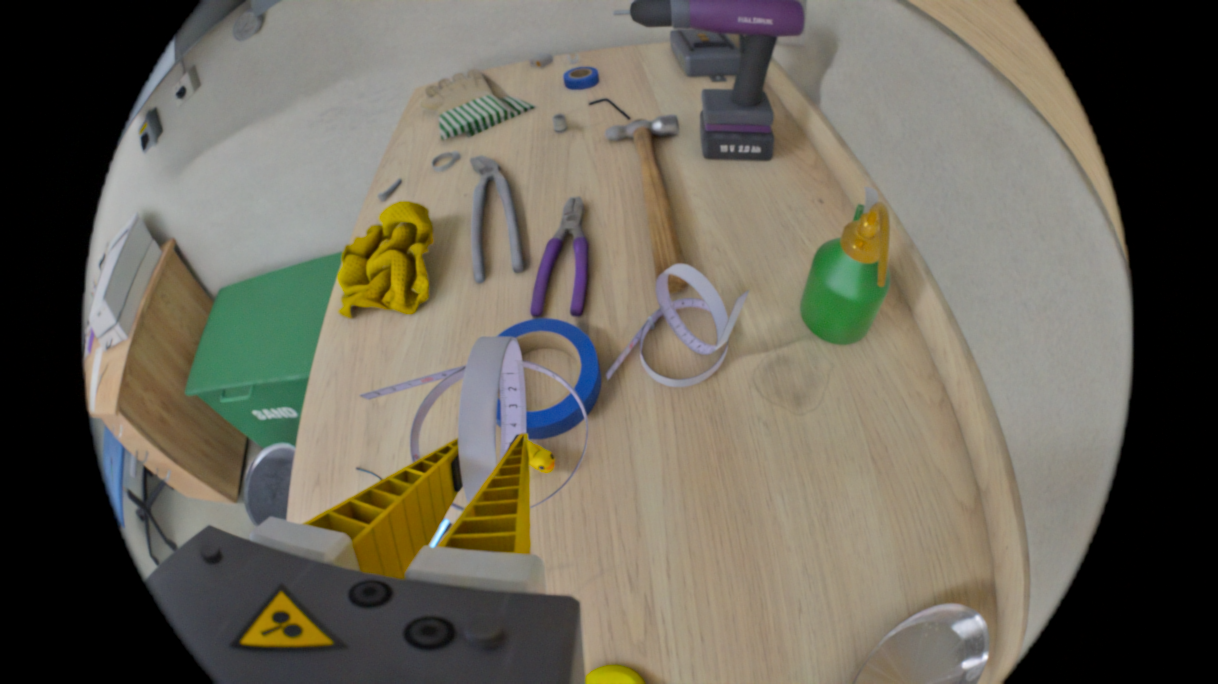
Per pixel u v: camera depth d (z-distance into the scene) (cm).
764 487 37.6
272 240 122.7
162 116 72.0
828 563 33.1
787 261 50.8
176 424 105.4
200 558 5.9
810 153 61.7
